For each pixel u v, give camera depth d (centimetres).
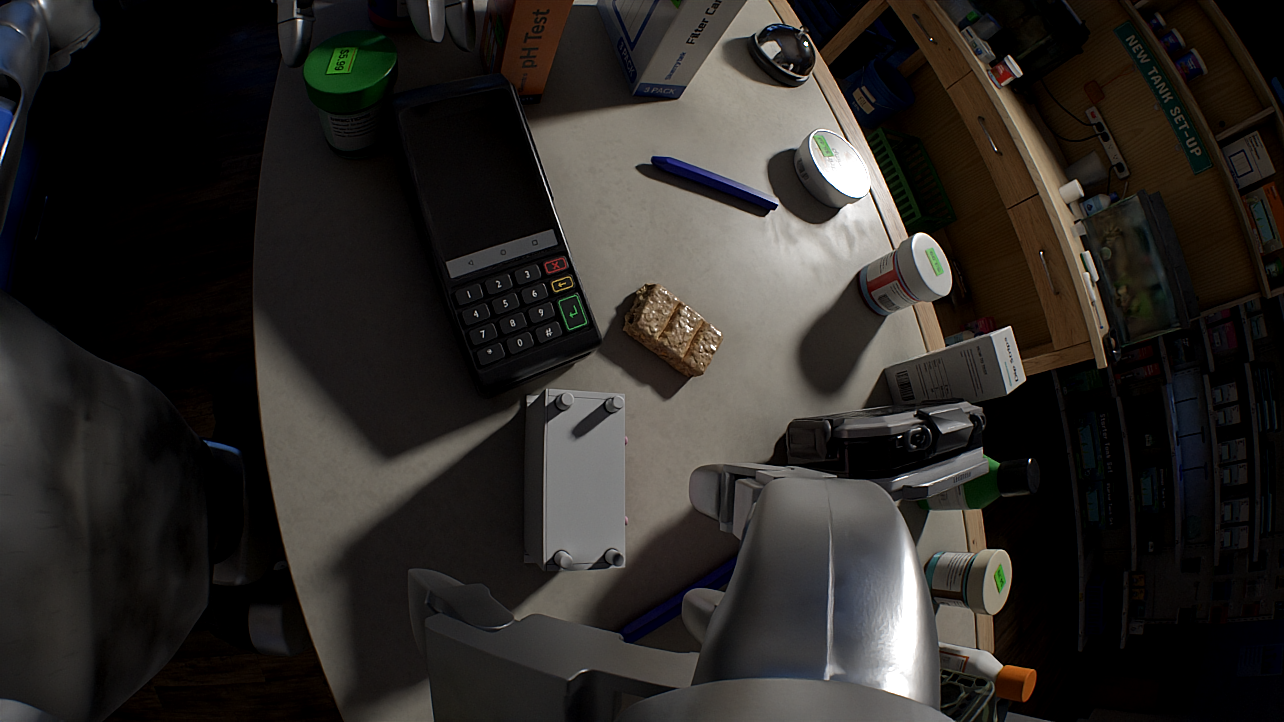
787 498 9.3
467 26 23.3
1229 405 115.9
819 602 6.0
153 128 86.5
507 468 27.5
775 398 35.7
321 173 26.6
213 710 64.7
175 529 17.5
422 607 9.7
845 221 44.3
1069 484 212.0
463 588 10.1
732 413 34.0
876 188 48.2
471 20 23.7
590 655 7.5
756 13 49.8
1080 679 208.2
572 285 26.9
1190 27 53.6
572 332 27.0
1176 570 151.6
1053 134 121.9
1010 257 153.8
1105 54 89.7
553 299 26.6
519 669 6.9
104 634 8.9
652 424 31.6
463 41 23.7
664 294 32.3
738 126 41.9
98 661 7.9
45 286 53.5
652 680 6.7
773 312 37.6
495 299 24.9
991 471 32.4
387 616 22.6
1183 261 73.7
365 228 27.2
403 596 23.3
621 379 31.5
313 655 81.9
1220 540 112.8
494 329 24.8
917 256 35.8
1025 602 183.6
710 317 35.2
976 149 155.5
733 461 33.1
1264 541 91.7
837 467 25.8
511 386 27.1
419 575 10.9
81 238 71.8
